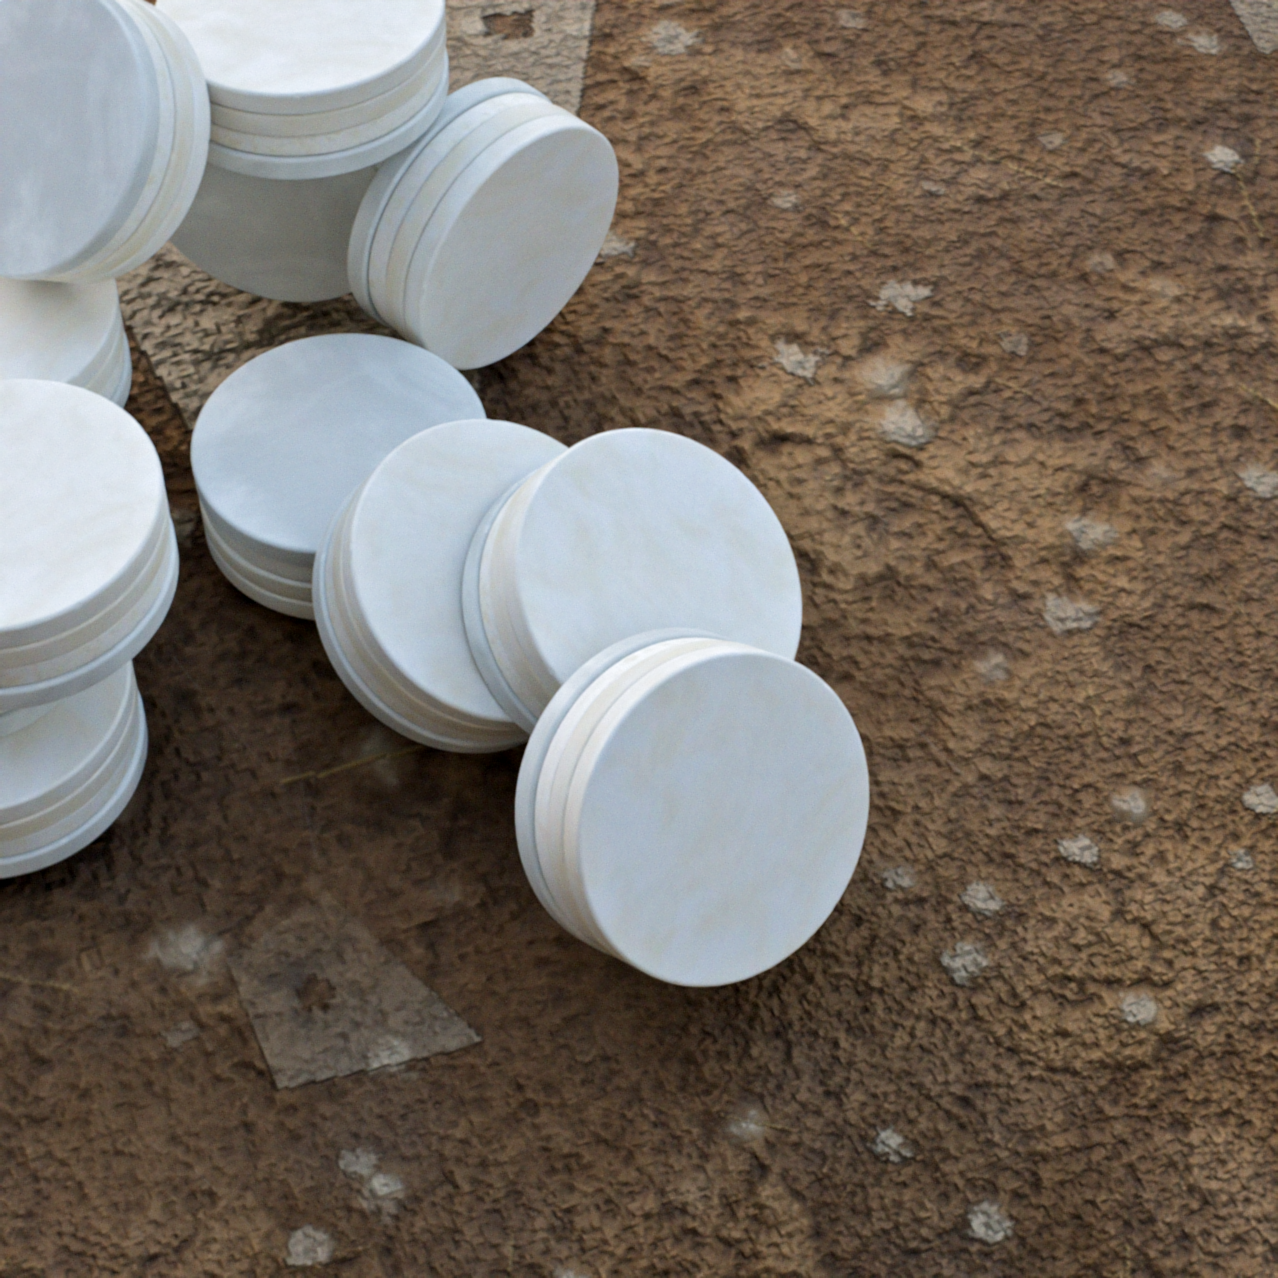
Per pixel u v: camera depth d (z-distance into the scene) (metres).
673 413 0.959
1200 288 1.009
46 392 0.786
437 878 0.831
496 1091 0.785
